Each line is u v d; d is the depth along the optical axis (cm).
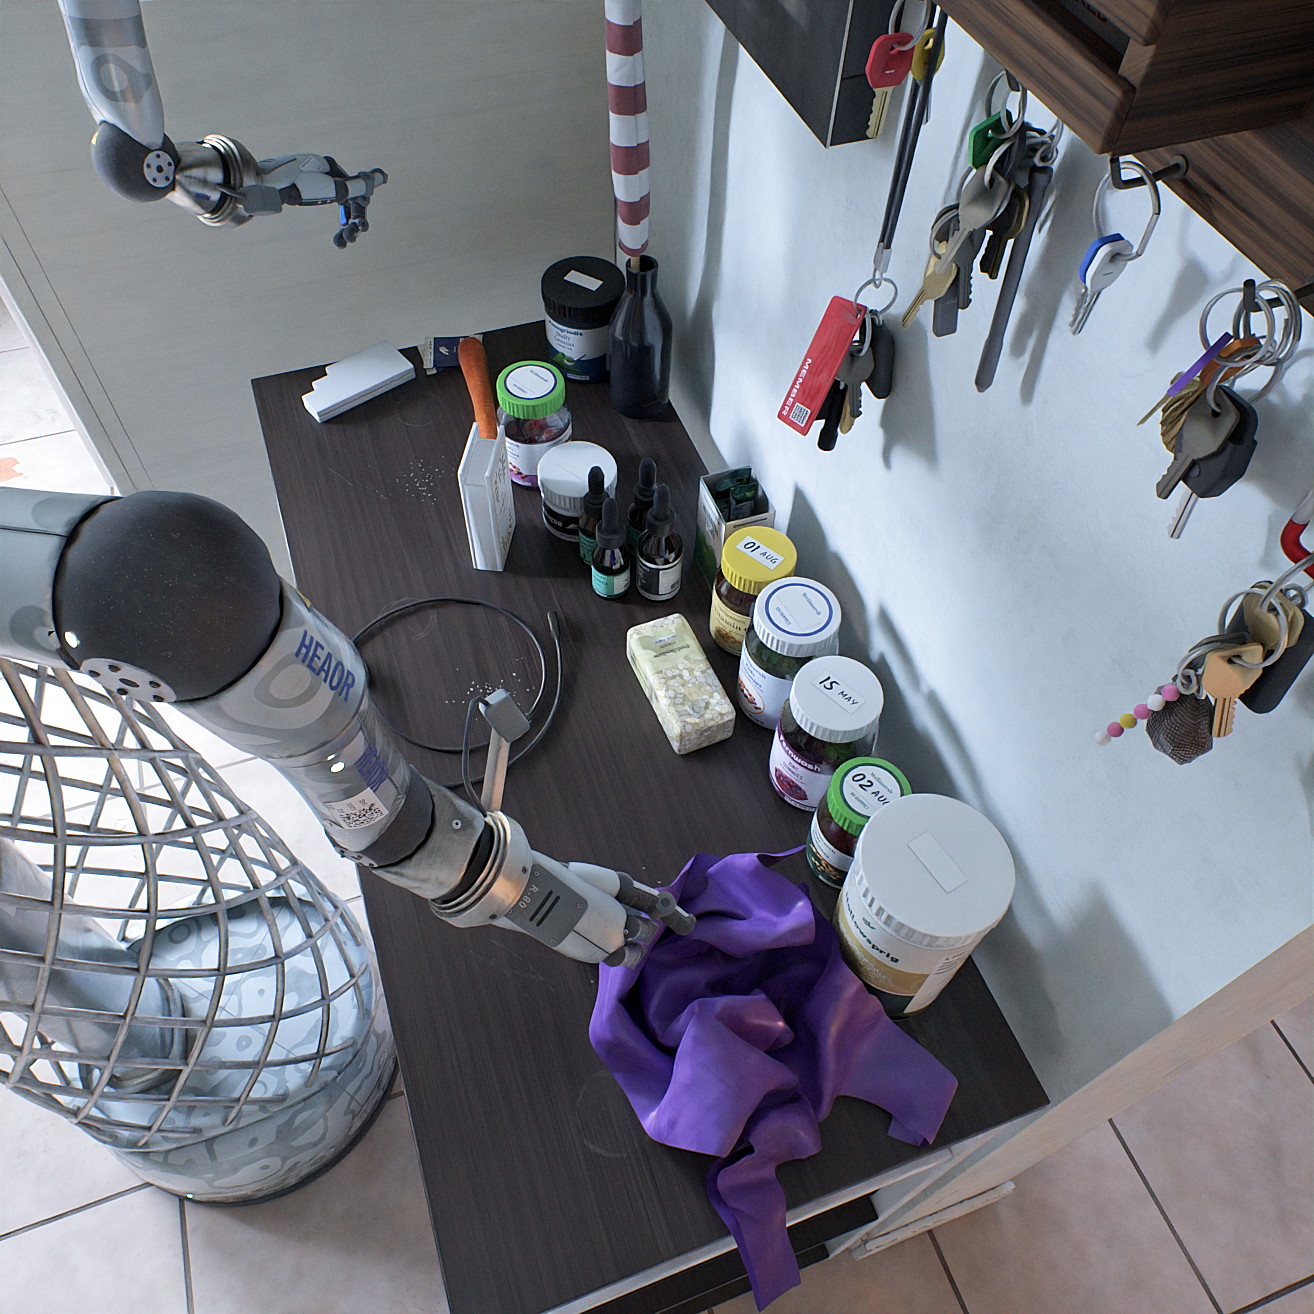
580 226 119.3
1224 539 46.9
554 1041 72.8
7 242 100.2
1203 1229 142.4
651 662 86.3
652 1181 68.0
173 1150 128.8
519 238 117.9
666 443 106.7
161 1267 137.3
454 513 100.6
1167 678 52.9
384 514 100.3
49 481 215.8
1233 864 52.0
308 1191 142.6
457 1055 72.2
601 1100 70.7
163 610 34.1
